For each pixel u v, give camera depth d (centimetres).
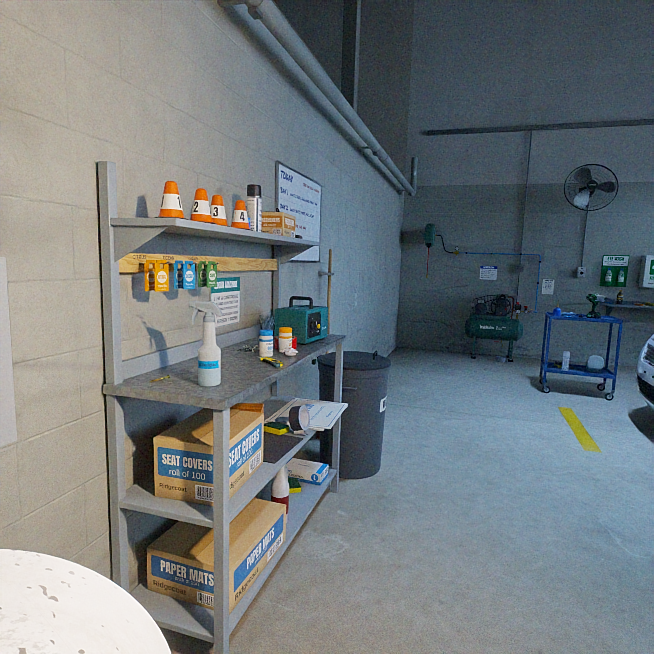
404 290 716.4
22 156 111.8
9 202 109.4
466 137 663.6
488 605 176.8
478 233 674.3
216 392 135.3
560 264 647.2
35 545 122.9
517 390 490.9
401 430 361.0
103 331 140.4
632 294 625.5
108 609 10.2
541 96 629.2
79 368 132.8
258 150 230.2
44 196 118.2
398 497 256.8
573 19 607.6
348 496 256.1
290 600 176.1
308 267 312.5
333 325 380.4
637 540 222.8
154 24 152.4
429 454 316.7
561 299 652.1
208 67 183.7
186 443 143.3
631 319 629.5
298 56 224.7
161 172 161.1
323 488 235.6
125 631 10.0
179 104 167.9
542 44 621.6
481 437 351.6
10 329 111.9
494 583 189.2
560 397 469.1
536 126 629.9
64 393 128.3
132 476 157.6
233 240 212.5
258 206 194.6
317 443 329.8
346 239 400.4
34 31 112.5
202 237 188.1
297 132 277.2
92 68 129.7
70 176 125.3
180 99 168.2
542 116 631.8
